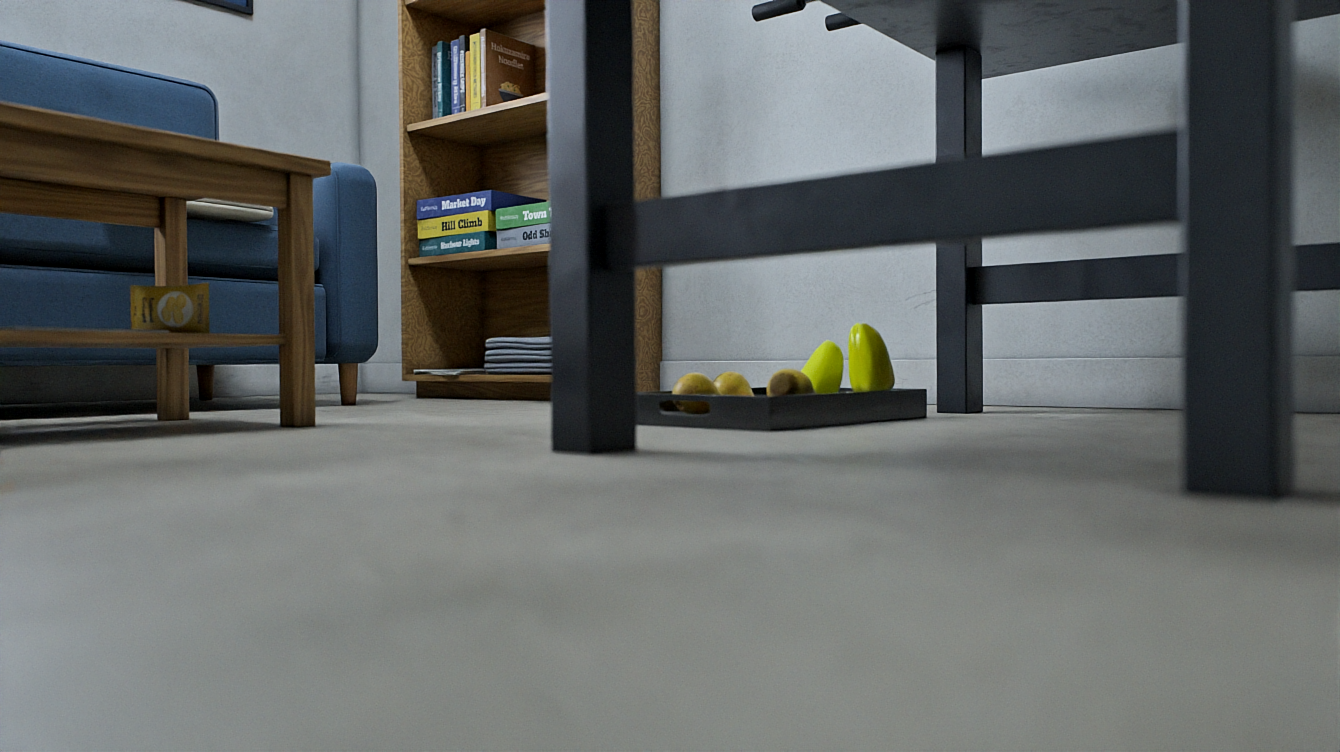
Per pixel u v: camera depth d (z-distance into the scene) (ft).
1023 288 6.071
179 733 0.916
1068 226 2.686
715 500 2.415
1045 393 6.991
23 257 6.379
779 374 5.168
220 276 7.508
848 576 1.555
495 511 2.264
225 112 10.563
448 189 10.137
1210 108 2.405
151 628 1.283
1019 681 1.044
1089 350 6.848
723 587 1.485
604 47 3.691
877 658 1.127
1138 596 1.414
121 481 2.918
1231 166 2.379
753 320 8.493
